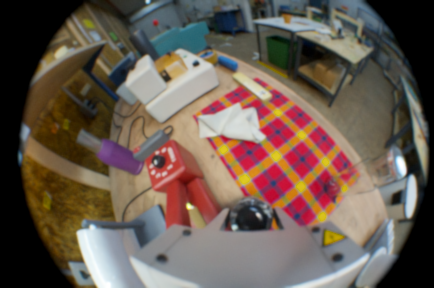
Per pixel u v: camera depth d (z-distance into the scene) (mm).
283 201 231
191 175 235
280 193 240
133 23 3025
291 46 1074
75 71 218
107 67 753
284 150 274
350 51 580
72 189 195
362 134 931
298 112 303
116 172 392
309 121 284
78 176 240
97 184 325
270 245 50
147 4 2451
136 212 300
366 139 889
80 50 116
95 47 236
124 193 340
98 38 542
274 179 255
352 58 515
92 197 278
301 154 260
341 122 1082
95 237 102
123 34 1836
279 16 2220
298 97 324
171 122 404
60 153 179
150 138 331
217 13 2195
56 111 163
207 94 416
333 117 1136
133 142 425
